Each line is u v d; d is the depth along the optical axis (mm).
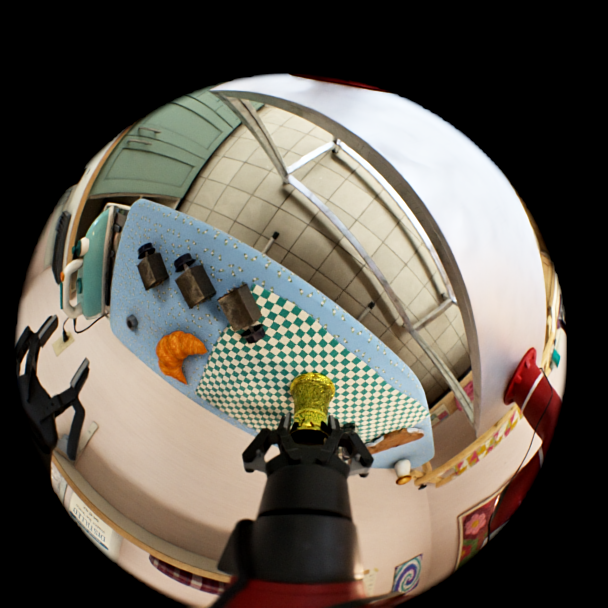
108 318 342
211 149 546
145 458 350
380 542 449
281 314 273
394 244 887
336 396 339
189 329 310
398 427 368
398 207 752
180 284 230
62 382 233
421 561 282
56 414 50
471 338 237
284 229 949
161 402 513
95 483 165
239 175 765
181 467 408
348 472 148
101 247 203
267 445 212
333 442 184
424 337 1147
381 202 763
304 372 320
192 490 374
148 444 387
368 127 83
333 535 65
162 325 314
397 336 1183
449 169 81
